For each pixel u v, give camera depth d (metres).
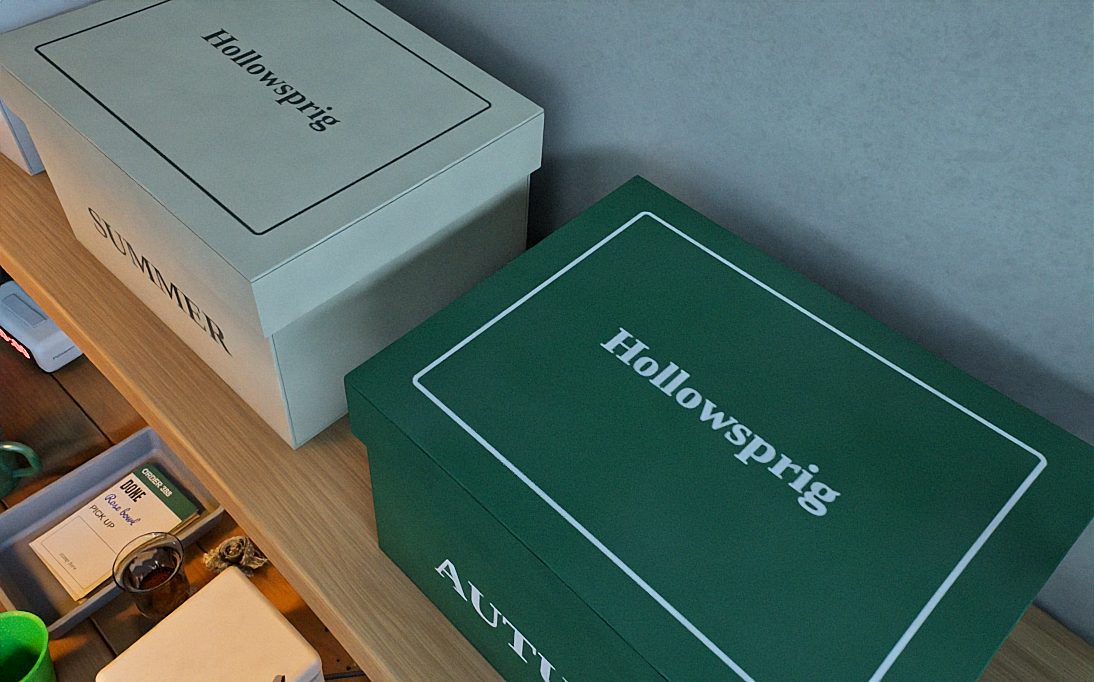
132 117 0.431
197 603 0.984
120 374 0.487
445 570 0.377
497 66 0.510
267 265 0.374
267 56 0.467
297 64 0.464
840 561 0.299
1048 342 0.360
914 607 0.291
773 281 0.378
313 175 0.410
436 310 0.482
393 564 0.422
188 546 1.178
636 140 0.460
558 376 0.342
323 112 0.439
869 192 0.380
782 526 0.306
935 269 0.376
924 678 0.277
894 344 0.358
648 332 0.358
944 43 0.330
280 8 0.495
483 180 0.444
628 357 0.349
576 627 0.302
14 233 0.549
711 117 0.418
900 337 0.361
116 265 0.517
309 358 0.428
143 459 1.252
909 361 0.353
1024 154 0.330
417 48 0.477
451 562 0.367
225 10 0.491
